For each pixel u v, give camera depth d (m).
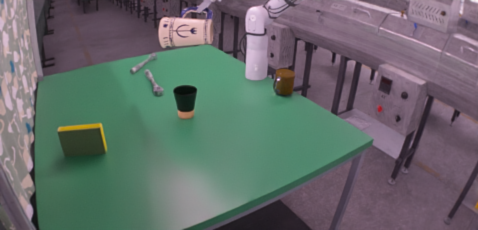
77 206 0.644
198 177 0.785
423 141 2.433
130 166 0.803
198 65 1.516
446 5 1.316
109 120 1.010
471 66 1.209
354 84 2.290
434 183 1.915
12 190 0.382
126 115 1.048
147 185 0.742
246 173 0.810
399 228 1.565
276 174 0.811
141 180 0.757
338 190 1.891
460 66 1.265
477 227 1.464
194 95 1.009
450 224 1.536
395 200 1.786
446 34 1.373
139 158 0.838
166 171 0.798
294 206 1.763
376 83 1.705
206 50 1.741
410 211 1.685
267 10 1.222
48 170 0.743
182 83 1.313
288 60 2.567
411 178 1.981
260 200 0.740
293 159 0.873
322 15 2.019
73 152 0.809
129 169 0.791
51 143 0.858
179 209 0.679
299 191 1.883
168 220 0.646
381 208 1.729
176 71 1.435
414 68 1.525
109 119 1.016
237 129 1.005
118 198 0.689
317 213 1.711
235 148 0.910
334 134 1.001
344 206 1.130
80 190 0.695
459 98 1.325
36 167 0.745
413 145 1.930
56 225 0.578
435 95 1.503
